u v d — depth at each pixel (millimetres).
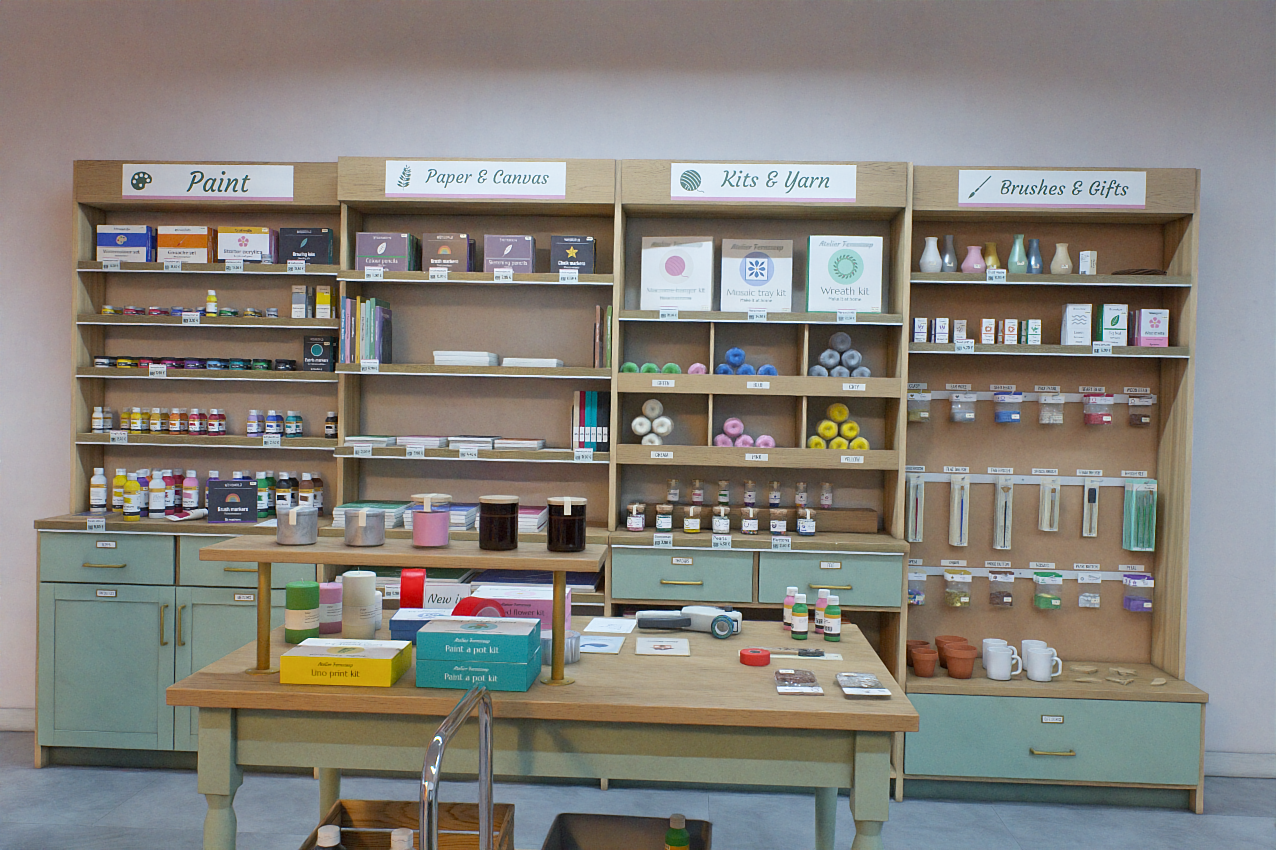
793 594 2535
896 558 3661
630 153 4096
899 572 3661
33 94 4210
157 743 3803
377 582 3799
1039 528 4014
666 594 3704
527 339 4122
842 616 3906
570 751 1969
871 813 1924
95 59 4195
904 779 3742
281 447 3976
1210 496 4012
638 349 4102
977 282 3796
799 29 4054
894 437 3866
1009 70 4018
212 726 1983
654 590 3705
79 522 3803
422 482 4155
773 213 3938
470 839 2502
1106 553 4027
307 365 4031
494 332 4128
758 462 3796
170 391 4198
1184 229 3826
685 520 3816
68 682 3819
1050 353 3788
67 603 3813
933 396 4043
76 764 3894
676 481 4015
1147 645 4027
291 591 2301
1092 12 3998
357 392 4121
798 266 4064
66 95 4204
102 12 4190
